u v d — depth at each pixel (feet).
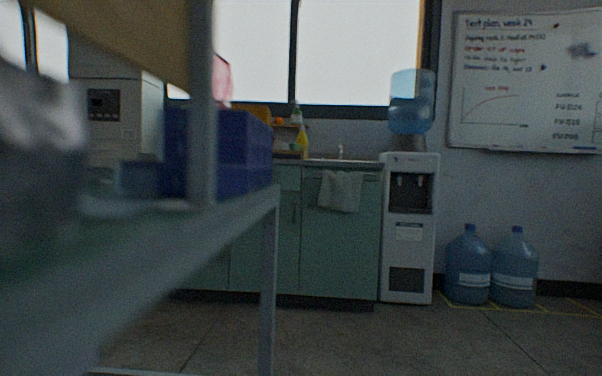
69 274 0.631
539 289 8.240
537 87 7.945
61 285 0.612
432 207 7.165
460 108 8.086
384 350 5.500
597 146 7.944
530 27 7.872
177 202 1.504
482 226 8.272
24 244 0.743
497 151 8.139
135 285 0.867
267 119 3.006
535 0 7.875
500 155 8.141
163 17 1.137
